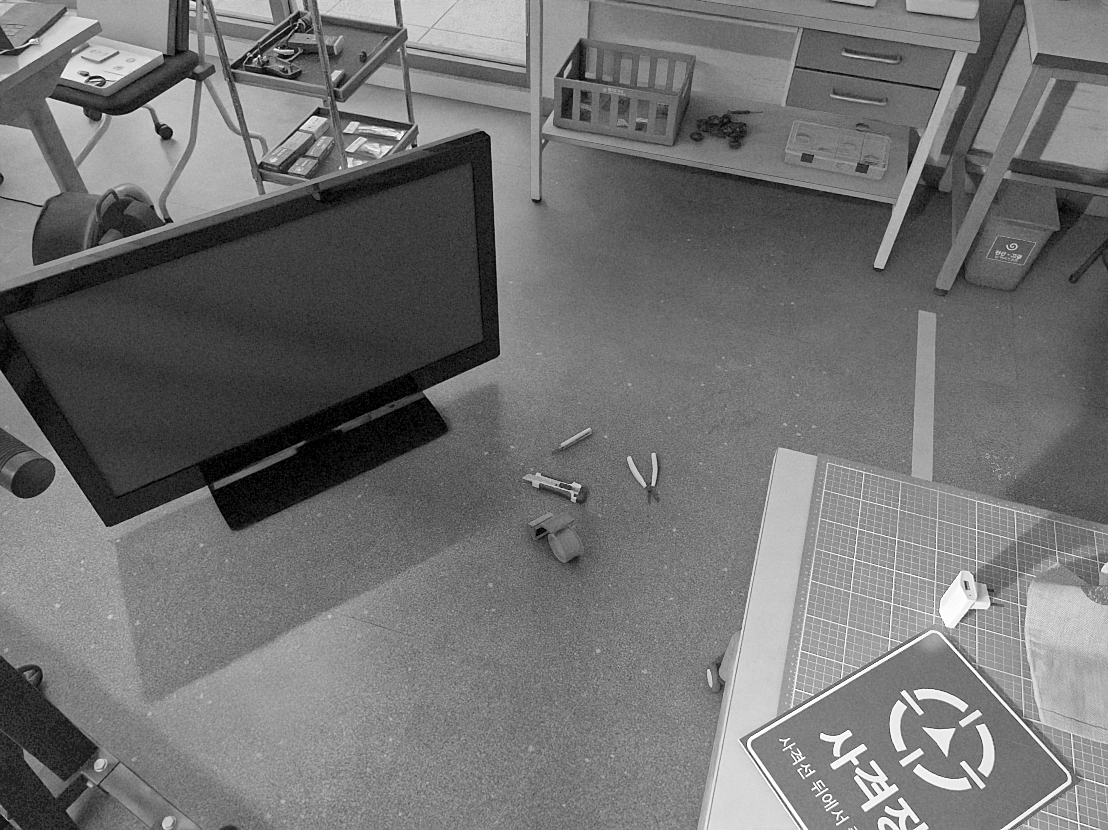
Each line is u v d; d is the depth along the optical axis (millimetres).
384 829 1518
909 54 2152
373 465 2061
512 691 1696
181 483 1907
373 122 2852
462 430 2159
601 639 1777
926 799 876
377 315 1928
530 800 1557
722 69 2902
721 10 2190
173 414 1780
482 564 1893
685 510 2005
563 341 2390
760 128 2776
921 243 2737
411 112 2795
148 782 1564
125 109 2347
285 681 1700
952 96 2736
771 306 2511
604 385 2277
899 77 2199
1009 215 2411
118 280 1520
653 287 2559
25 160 2954
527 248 2676
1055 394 2290
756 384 2291
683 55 2755
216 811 1533
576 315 2466
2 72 1892
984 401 2266
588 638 1778
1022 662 983
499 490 2033
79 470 1727
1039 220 2398
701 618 1815
